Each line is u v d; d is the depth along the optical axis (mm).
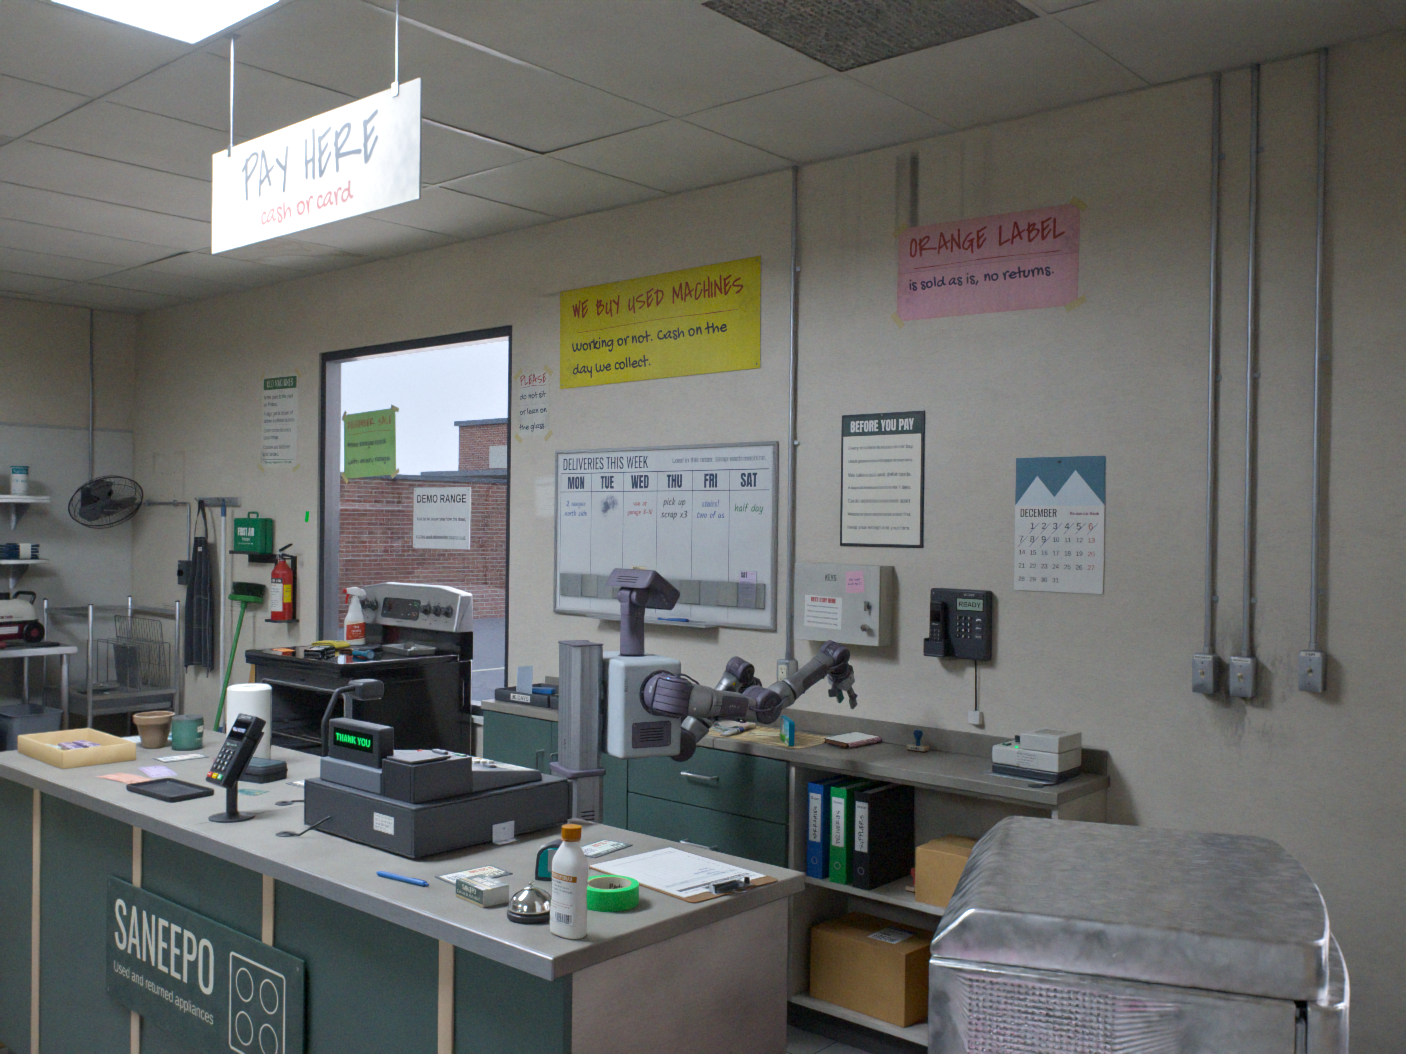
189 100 3744
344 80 3560
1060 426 3710
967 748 3893
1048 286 3736
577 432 5086
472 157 4294
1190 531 3458
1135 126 3564
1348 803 3192
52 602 7359
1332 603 3218
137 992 2993
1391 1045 3125
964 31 3147
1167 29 3121
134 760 3536
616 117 3852
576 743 3447
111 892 3088
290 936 2567
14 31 3228
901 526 4064
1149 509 3533
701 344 4639
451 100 3723
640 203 4856
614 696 3450
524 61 3384
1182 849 2496
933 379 3995
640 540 4833
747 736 4176
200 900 2817
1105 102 3622
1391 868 3127
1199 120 3445
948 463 3958
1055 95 3605
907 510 4050
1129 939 2018
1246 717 3358
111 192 4820
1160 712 3511
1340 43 3193
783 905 2461
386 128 2776
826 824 3935
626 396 4903
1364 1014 3166
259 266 6193
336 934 2456
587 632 5044
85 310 7481
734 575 4521
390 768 2610
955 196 3945
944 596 3919
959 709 3930
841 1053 3819
